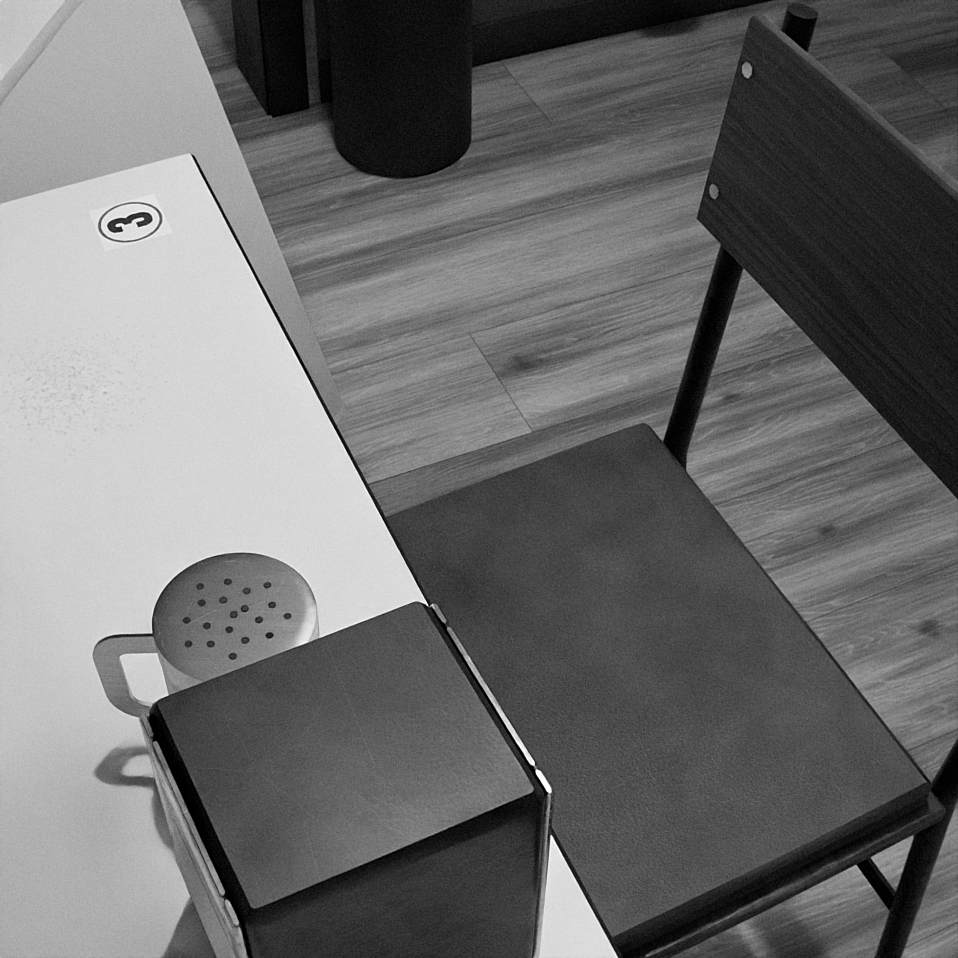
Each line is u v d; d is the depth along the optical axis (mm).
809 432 1935
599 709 1097
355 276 2129
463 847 562
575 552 1192
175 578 695
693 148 2329
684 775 1060
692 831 1031
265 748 578
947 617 1741
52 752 751
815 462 1901
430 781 569
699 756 1070
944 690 1674
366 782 569
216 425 899
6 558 833
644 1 2514
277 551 837
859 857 1048
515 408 1961
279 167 2295
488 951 636
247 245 1482
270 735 582
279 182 2270
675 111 2394
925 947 1470
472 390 1982
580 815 1040
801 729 1084
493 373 2003
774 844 1023
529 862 595
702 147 2331
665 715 1093
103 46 1175
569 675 1116
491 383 1991
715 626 1145
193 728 584
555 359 2020
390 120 2200
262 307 967
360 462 1900
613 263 2148
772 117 1051
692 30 2553
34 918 691
